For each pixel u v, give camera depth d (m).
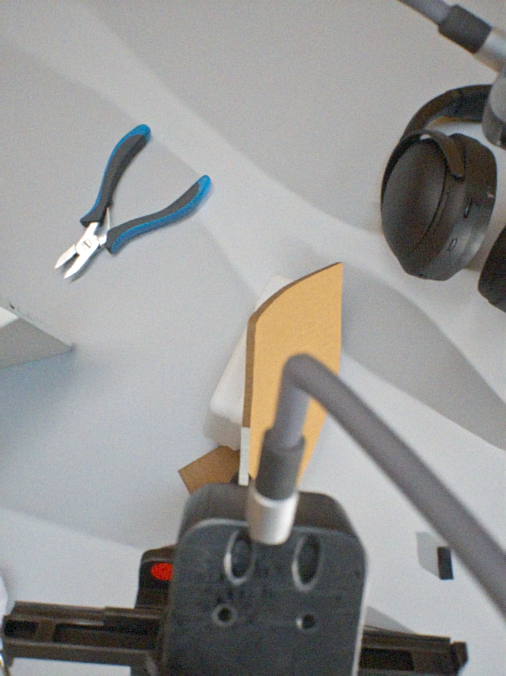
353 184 0.424
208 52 0.437
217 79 0.433
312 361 0.105
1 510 0.373
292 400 0.108
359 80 0.439
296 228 0.416
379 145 0.431
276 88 0.434
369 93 0.438
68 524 0.374
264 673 0.133
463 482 0.391
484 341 0.409
